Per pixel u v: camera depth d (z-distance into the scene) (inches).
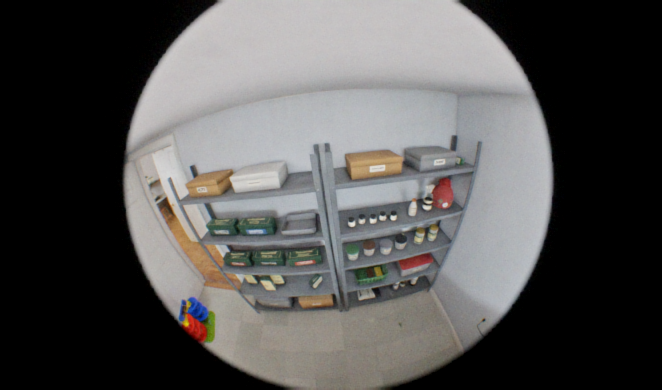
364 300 57.82
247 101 31.06
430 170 35.37
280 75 17.37
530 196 19.11
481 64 10.85
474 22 4.48
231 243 37.17
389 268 56.86
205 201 31.56
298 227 42.17
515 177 23.24
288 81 21.24
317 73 19.16
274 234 39.91
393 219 40.96
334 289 48.71
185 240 99.80
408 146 42.88
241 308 56.86
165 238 47.70
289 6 4.93
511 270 21.69
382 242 47.73
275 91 27.00
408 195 49.51
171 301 36.48
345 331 49.29
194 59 6.72
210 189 32.05
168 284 39.65
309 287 52.19
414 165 37.03
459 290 40.56
